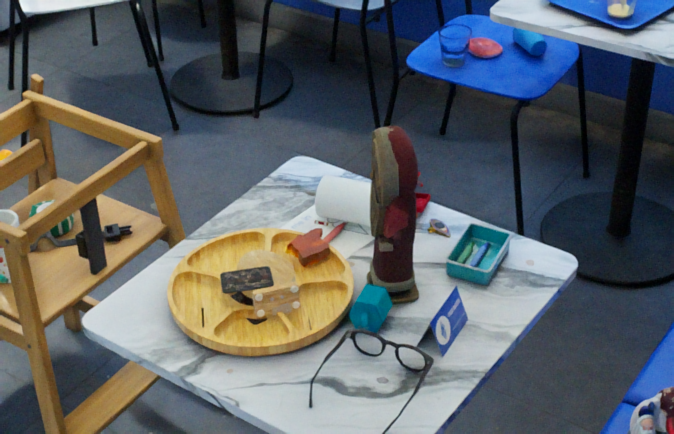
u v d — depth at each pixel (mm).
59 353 2889
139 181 3512
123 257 2339
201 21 4337
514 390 2744
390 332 1807
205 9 4481
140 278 1932
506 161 3553
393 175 1717
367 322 1787
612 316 2953
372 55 4126
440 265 1941
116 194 3458
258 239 1982
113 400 2362
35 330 2143
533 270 1924
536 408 2694
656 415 1756
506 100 3856
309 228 2035
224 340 1754
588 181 3454
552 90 3758
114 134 2352
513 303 1857
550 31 2652
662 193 3394
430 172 3514
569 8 2683
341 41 4178
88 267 2315
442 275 1920
